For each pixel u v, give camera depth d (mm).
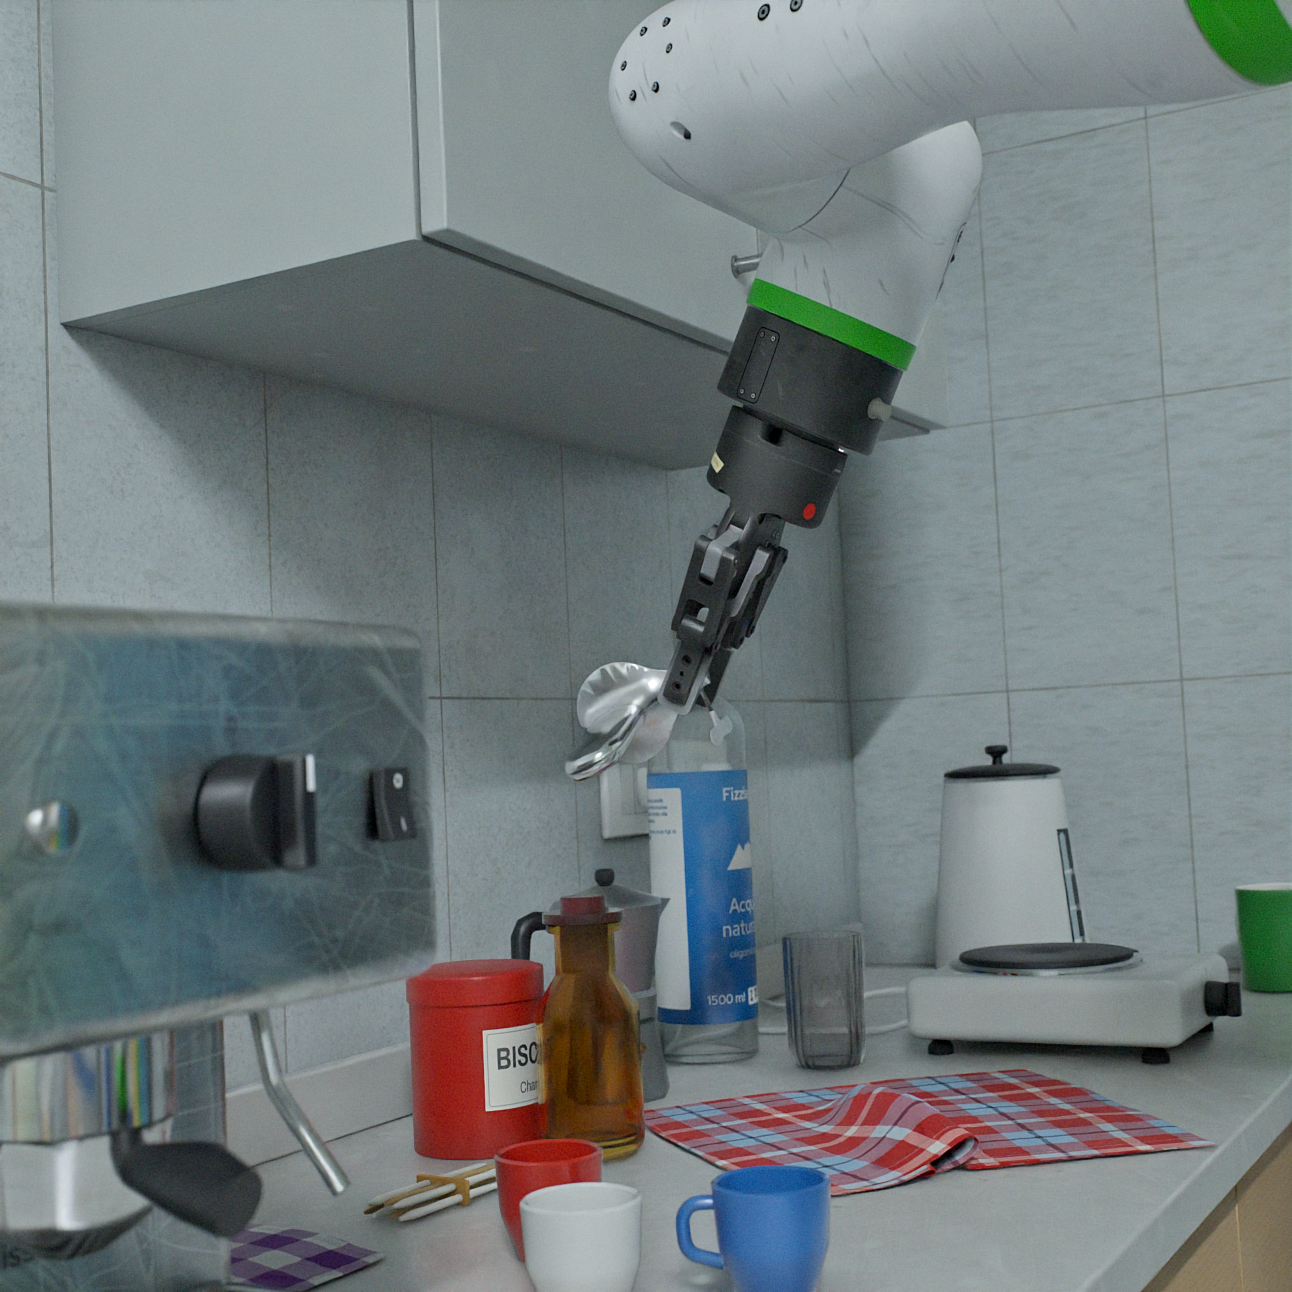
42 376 1098
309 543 1307
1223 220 1955
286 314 1118
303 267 1017
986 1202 1002
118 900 554
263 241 1029
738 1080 1417
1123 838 1990
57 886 534
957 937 1754
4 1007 514
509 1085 1185
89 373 1132
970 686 2085
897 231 989
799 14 836
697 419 1534
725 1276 885
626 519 1718
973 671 2084
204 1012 587
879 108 829
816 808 2057
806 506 1036
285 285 1052
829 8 823
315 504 1316
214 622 604
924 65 792
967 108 805
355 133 997
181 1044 730
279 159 1025
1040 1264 878
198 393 1217
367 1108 1295
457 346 1226
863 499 2161
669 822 1515
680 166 933
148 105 1079
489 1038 1182
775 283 1014
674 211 1200
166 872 573
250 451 1259
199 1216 564
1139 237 2001
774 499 1029
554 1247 805
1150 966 1483
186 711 586
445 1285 894
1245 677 1929
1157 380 1986
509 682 1523
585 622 1639
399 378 1316
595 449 1656
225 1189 562
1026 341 2064
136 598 1154
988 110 802
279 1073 713
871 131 846
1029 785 1749
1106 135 2024
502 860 1495
